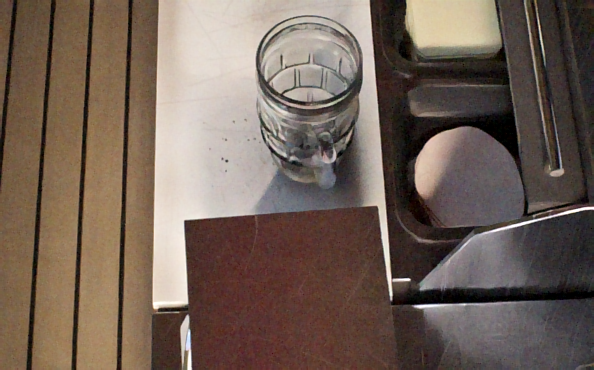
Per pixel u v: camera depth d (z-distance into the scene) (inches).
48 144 94.99
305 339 40.74
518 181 54.19
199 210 50.85
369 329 40.91
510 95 54.62
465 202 53.71
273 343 40.67
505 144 56.99
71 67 98.26
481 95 54.57
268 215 42.83
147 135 95.38
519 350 48.09
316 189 51.32
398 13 60.74
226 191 51.26
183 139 52.39
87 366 86.68
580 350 48.09
